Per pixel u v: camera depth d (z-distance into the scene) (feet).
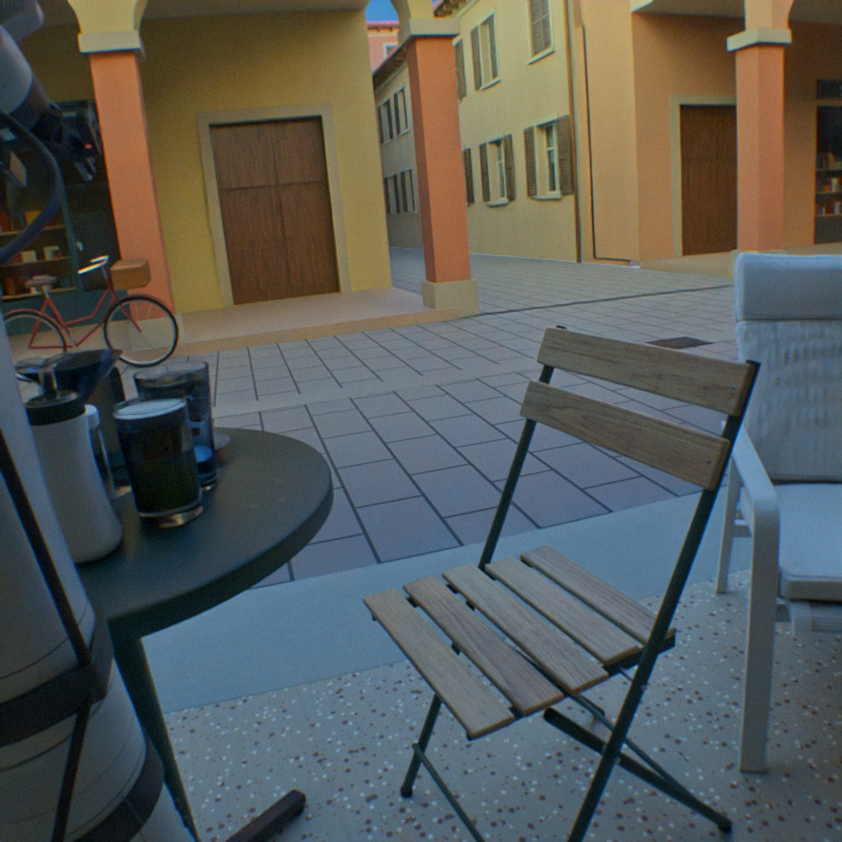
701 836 3.409
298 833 3.696
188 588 1.892
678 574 2.624
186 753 4.379
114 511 2.161
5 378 0.815
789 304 4.908
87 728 0.926
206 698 4.933
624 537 6.821
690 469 2.641
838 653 4.693
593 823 3.584
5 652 0.819
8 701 0.829
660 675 4.734
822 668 4.564
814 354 4.832
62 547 0.935
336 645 5.489
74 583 0.946
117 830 0.970
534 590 3.338
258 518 2.320
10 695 0.832
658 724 4.267
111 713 0.978
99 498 2.079
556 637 2.944
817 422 4.807
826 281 4.797
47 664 0.867
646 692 4.580
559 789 3.847
